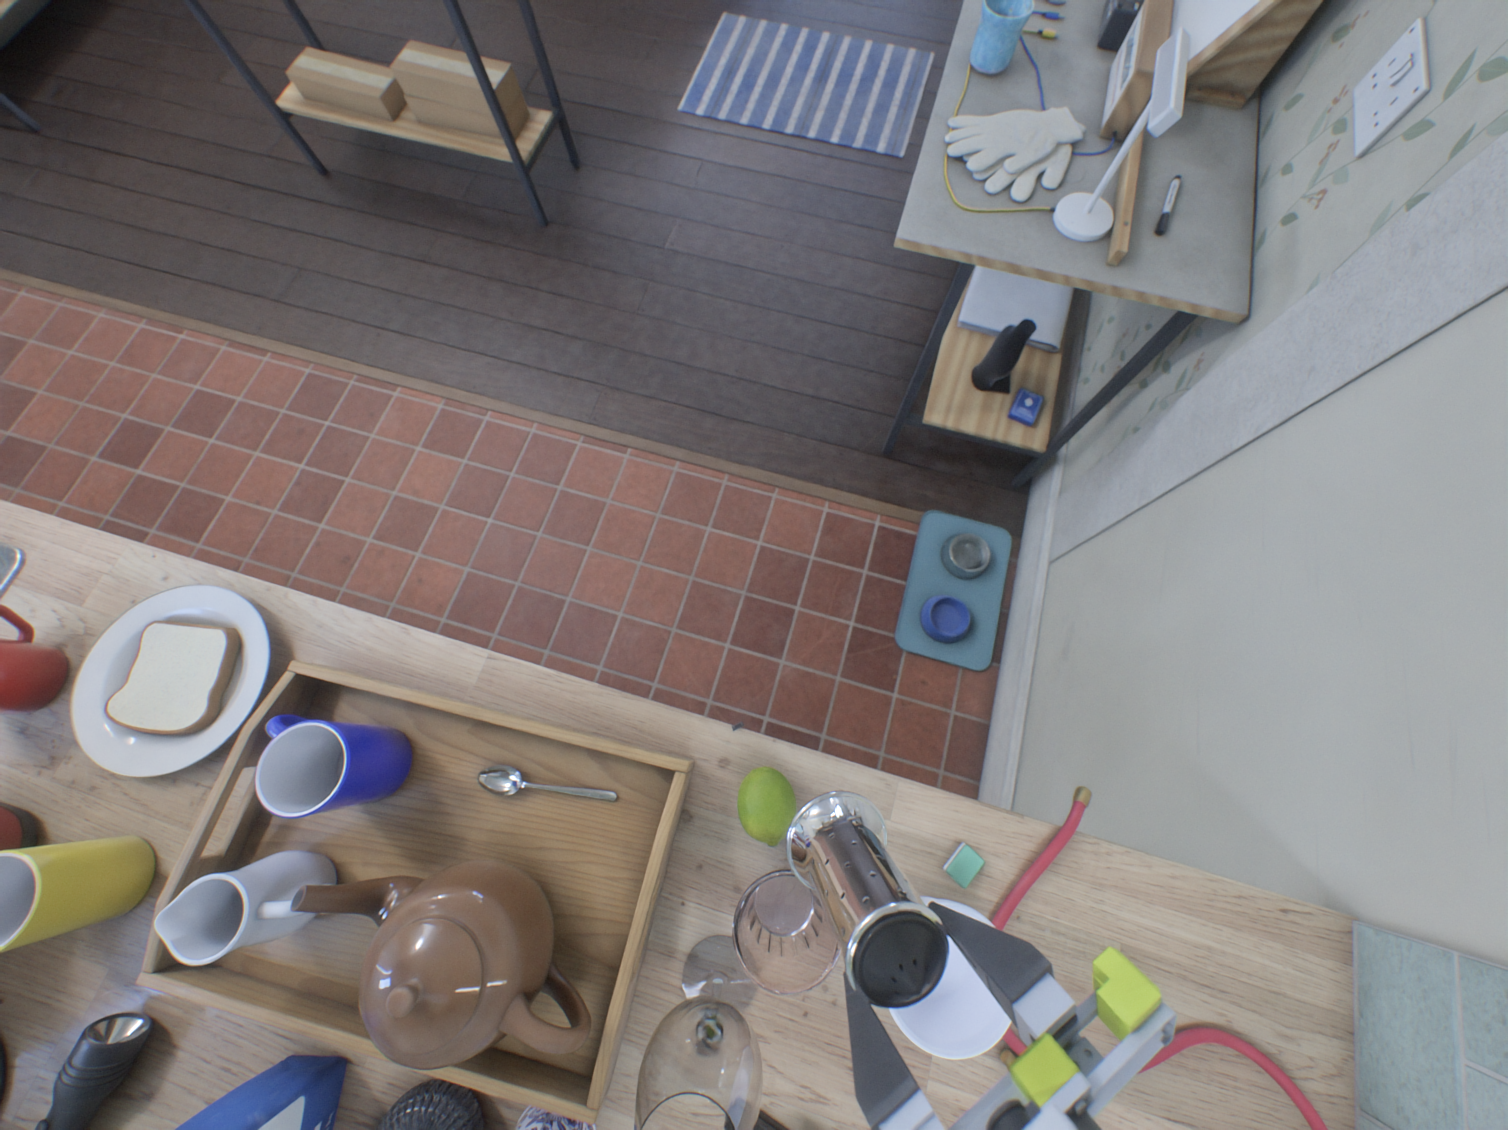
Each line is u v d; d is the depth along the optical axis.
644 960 0.509
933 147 1.009
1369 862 0.522
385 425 1.713
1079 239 0.943
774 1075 0.484
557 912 0.513
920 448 1.683
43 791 0.554
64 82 2.166
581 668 1.493
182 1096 0.481
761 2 2.288
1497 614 0.479
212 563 1.584
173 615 0.591
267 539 1.605
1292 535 0.709
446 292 1.861
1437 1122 0.422
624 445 1.688
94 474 1.668
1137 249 0.939
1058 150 0.993
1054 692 1.199
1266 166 0.978
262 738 0.523
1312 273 0.800
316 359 1.782
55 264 1.903
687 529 1.609
